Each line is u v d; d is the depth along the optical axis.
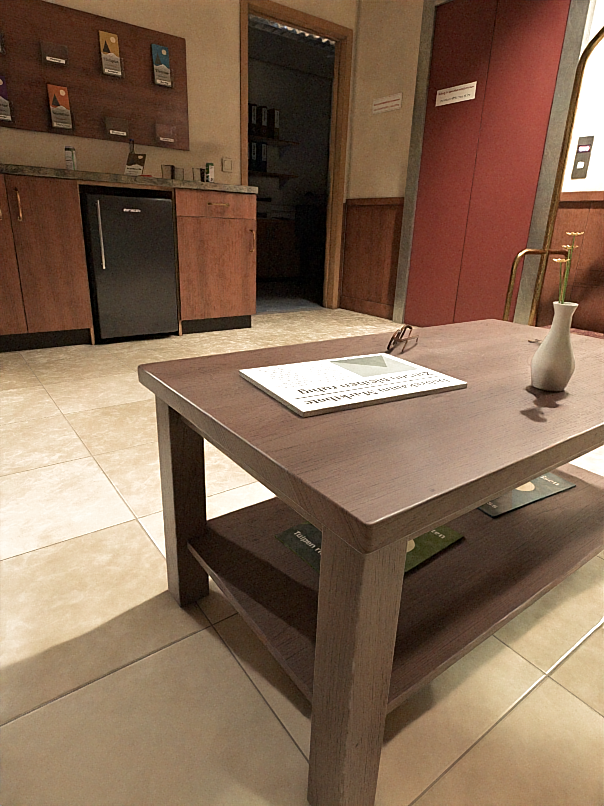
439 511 0.444
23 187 2.338
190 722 0.694
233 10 3.120
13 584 0.942
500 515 0.978
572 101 2.232
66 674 0.760
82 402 1.889
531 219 2.825
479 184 3.049
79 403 1.877
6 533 1.092
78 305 2.634
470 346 1.018
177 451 0.801
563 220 2.727
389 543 0.411
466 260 3.213
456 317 3.351
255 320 3.655
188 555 0.876
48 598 0.910
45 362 2.391
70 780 0.617
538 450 0.536
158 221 2.733
